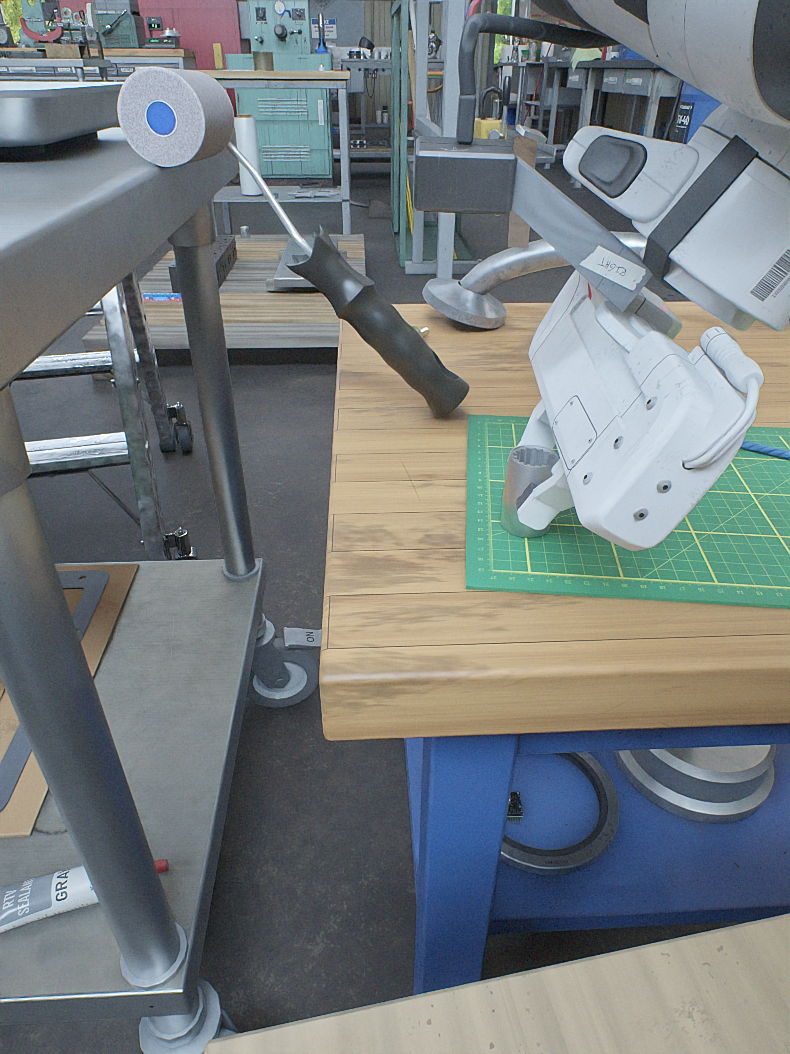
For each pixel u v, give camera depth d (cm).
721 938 22.4
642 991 21.1
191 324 75.1
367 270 346.8
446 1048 19.8
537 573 37.9
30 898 55.4
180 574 95.0
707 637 34.0
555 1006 20.7
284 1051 19.8
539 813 72.6
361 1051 19.8
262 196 374.7
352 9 791.7
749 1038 20.1
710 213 28.4
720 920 65.6
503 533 41.1
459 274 341.2
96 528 152.5
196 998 58.7
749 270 28.5
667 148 29.9
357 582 37.5
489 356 66.9
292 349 249.5
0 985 52.5
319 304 250.3
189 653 82.2
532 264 69.6
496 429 52.9
